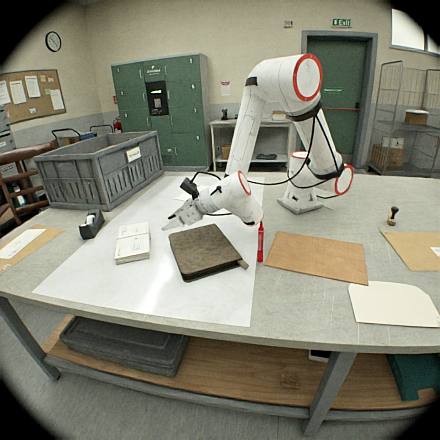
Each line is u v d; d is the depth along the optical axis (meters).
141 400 1.074
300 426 0.948
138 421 0.987
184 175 1.575
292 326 0.538
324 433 0.910
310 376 0.955
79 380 1.149
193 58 3.332
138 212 1.105
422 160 3.849
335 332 0.515
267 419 0.986
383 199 1.117
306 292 0.627
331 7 3.065
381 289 0.615
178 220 0.725
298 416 0.847
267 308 0.588
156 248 0.839
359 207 1.052
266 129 4.115
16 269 0.754
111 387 1.126
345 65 3.582
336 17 3.121
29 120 2.940
